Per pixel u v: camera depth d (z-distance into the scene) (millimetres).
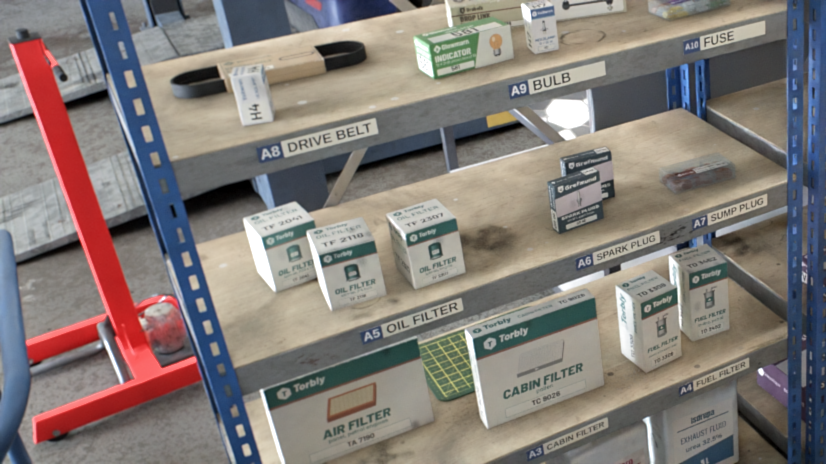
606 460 2178
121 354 3205
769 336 2242
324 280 1701
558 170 2151
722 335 2252
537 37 1739
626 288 2119
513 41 1809
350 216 2014
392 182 4158
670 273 2244
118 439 2856
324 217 2015
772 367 2631
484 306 1798
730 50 1868
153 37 5379
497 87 1654
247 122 1533
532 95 1692
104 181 4055
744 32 1867
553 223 1926
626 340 2173
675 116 2366
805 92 2457
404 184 4139
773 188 2051
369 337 1702
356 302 1743
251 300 1767
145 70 1759
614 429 2072
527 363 2001
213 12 6241
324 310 1731
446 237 1770
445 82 1653
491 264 1836
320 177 3570
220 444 2820
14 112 4831
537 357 2008
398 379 1965
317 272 1776
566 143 2264
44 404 3005
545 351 2012
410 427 2020
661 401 2111
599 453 2159
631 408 2074
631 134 2291
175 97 1645
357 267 1719
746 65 2595
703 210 1981
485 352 1943
